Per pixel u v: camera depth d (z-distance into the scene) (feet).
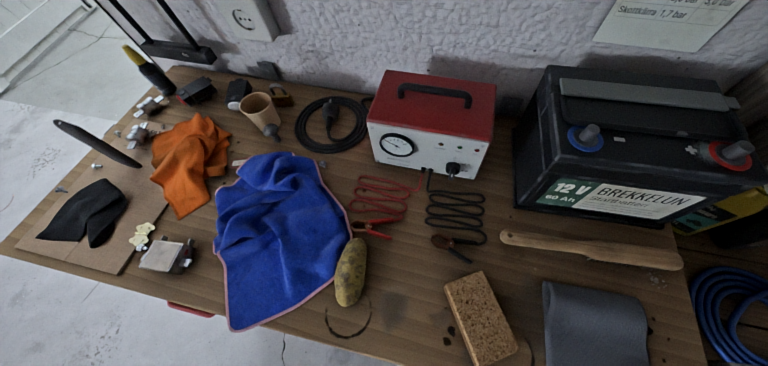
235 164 1.773
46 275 4.138
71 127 1.410
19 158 5.236
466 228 1.523
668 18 1.234
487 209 1.593
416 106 1.434
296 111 2.004
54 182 4.954
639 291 1.361
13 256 1.509
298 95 2.086
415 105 1.437
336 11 1.583
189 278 1.432
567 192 1.352
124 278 1.439
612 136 1.152
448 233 1.526
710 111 1.209
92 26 7.383
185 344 3.655
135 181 1.715
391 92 1.488
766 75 1.288
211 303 1.370
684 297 1.343
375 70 1.889
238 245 1.432
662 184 1.166
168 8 1.666
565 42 1.446
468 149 1.396
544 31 1.423
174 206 1.636
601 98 1.250
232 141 1.877
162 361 3.564
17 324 3.814
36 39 6.582
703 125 1.171
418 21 1.522
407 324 1.308
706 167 1.069
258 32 1.689
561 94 1.273
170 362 3.557
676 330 1.275
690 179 1.109
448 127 1.360
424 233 1.529
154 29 2.019
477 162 1.478
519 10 1.359
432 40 1.604
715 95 1.229
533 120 1.485
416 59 1.738
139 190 1.683
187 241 1.532
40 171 5.080
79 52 6.829
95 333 3.741
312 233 1.478
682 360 1.218
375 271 1.432
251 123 1.955
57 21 6.950
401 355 1.247
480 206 1.587
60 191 1.640
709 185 1.118
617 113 1.214
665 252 1.339
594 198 1.358
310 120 1.958
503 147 1.810
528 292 1.368
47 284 4.073
